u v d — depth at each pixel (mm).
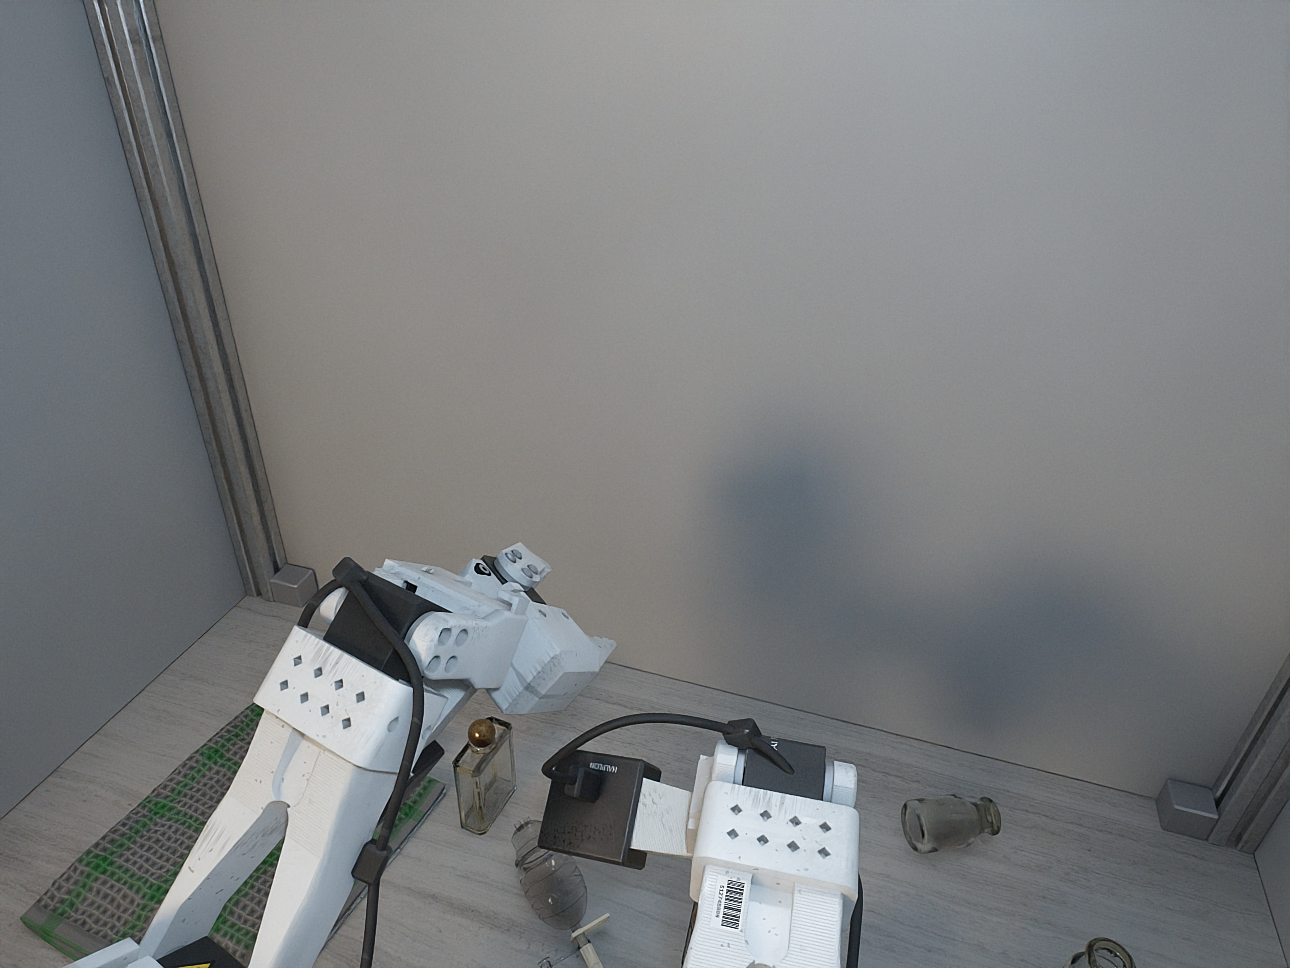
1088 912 584
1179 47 428
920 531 608
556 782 379
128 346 650
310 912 278
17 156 544
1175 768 642
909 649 662
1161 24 426
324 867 280
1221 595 564
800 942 273
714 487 642
